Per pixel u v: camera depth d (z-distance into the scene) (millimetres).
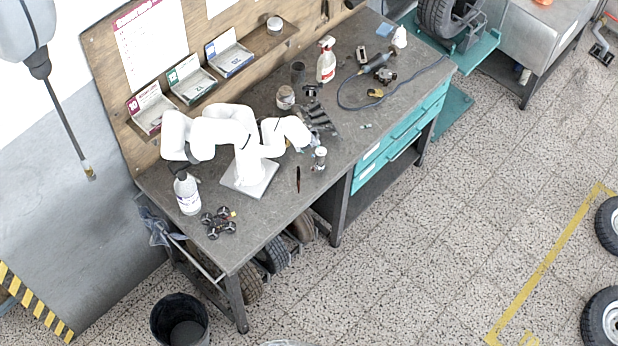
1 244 2047
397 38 2834
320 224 3270
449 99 3820
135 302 3064
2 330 2931
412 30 3271
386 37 2902
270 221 2354
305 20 2687
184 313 2935
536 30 3273
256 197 2392
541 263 3205
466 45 3099
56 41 1700
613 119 3788
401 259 3225
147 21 1923
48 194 2110
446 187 3474
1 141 1760
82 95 1944
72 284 2607
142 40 1965
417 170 3536
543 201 3427
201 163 2496
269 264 2958
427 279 3161
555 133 3706
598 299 2953
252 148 2047
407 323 3026
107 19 1784
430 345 2959
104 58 1877
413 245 3271
